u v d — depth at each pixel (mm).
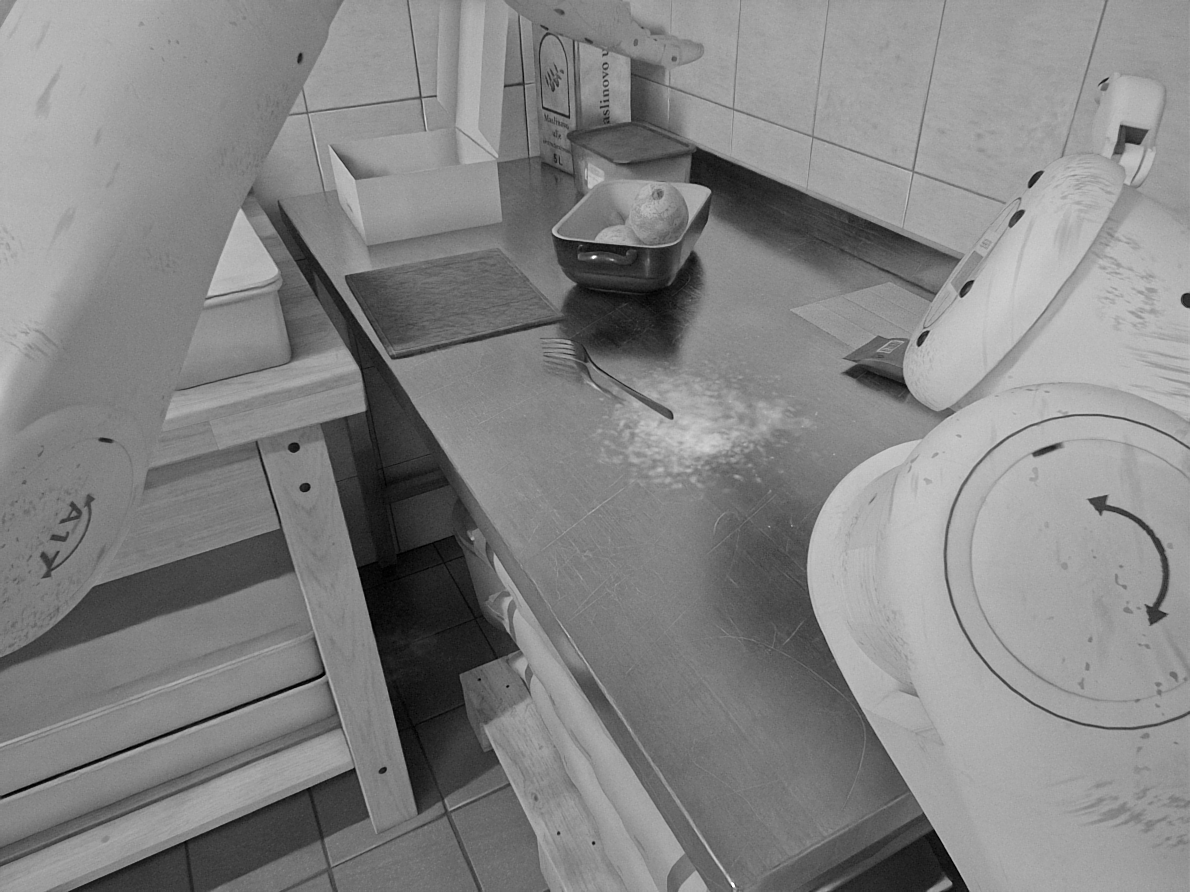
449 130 1489
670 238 1089
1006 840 184
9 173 236
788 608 657
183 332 287
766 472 803
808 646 625
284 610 1335
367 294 1149
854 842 524
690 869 977
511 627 1372
